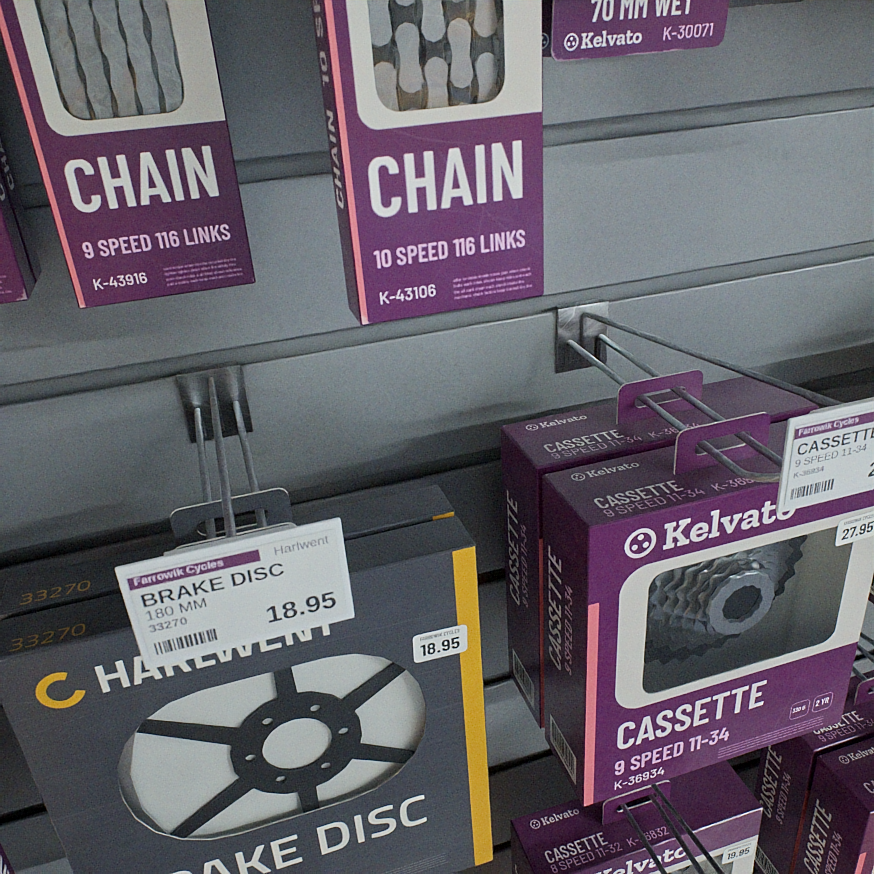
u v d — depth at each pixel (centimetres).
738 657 51.6
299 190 43.9
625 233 50.8
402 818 42.1
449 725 40.2
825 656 45.7
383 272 28.8
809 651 45.1
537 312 52.7
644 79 47.0
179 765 37.2
